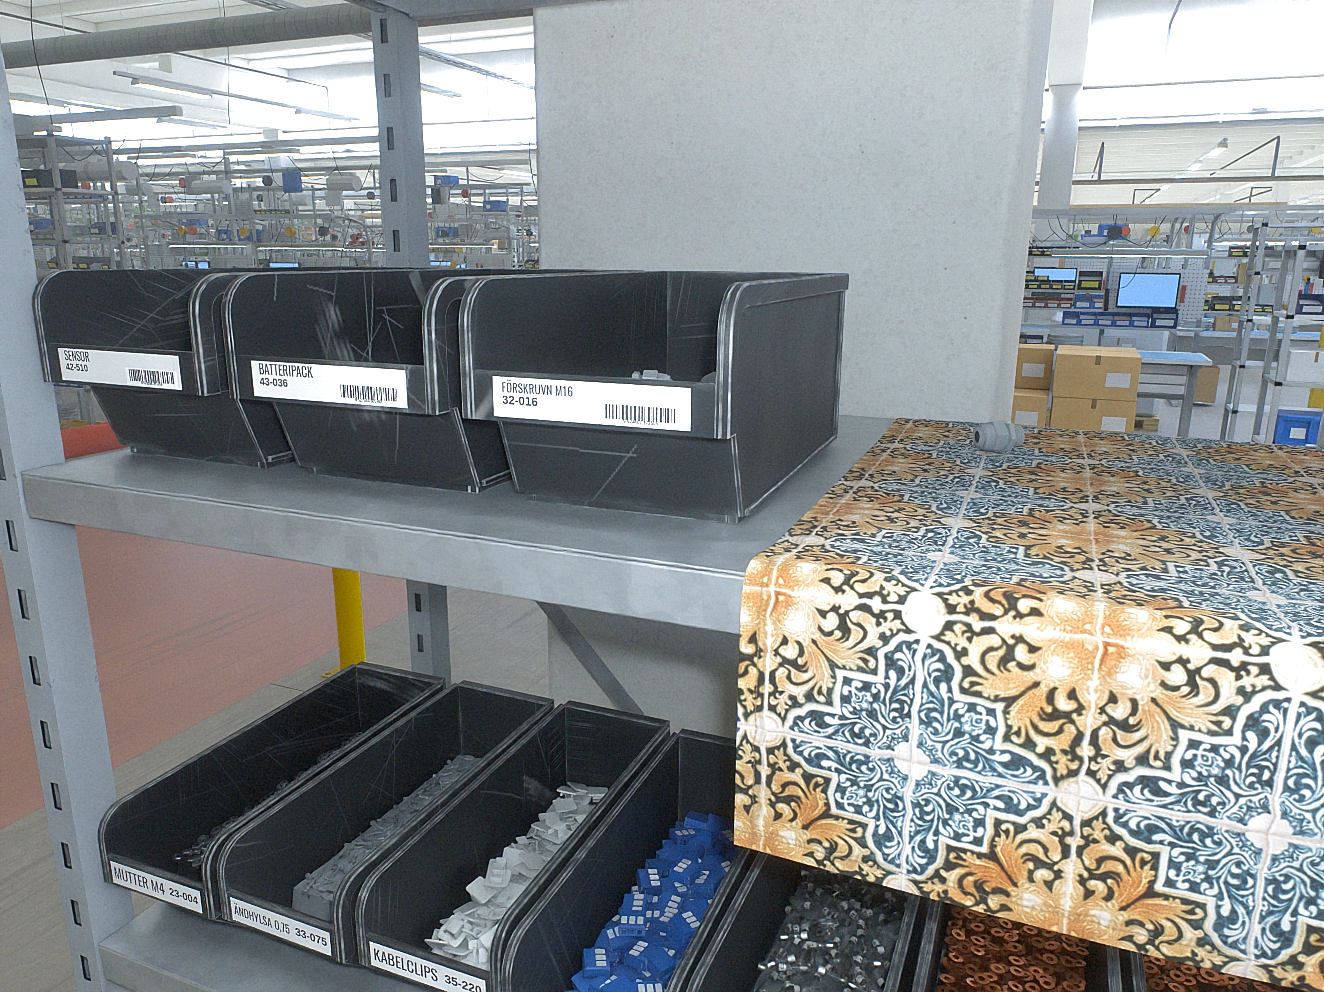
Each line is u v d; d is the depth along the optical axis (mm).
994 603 397
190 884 683
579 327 611
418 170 981
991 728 402
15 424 625
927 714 412
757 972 674
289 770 889
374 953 633
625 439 508
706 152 956
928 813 423
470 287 498
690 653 1097
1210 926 386
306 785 747
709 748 820
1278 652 357
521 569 489
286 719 878
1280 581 430
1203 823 377
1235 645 363
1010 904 418
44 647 660
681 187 975
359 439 586
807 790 445
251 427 619
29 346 628
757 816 460
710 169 959
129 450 698
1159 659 371
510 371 494
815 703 433
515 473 551
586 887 672
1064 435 775
